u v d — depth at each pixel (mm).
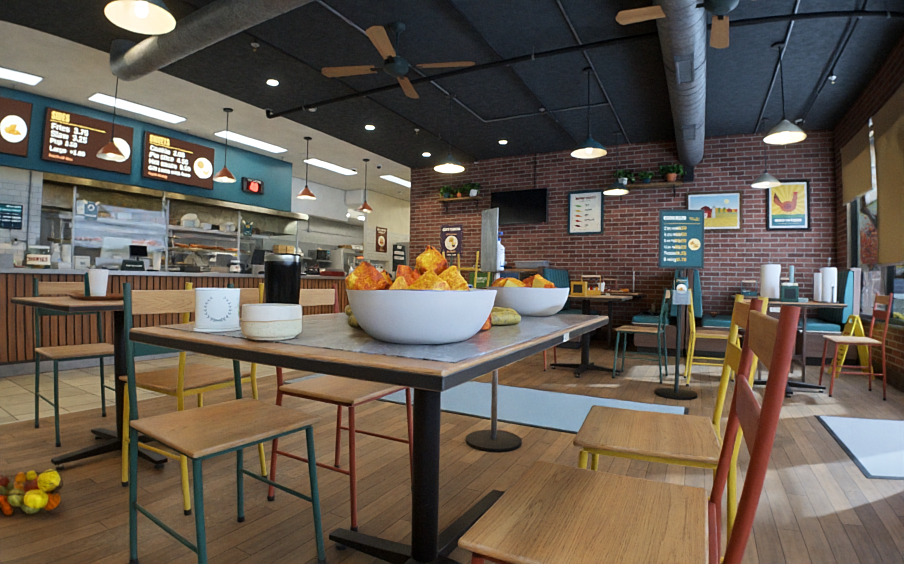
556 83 4831
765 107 5083
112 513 1515
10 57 3780
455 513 1684
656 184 6463
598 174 7045
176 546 1360
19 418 2412
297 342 780
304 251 13438
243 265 6031
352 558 1374
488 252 2429
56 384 2087
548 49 4101
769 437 518
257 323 779
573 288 4267
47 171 4979
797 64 3966
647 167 6703
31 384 3217
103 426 2436
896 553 1197
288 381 3792
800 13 3022
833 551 1304
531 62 4372
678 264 3525
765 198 5959
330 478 1961
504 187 7782
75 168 5257
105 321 4122
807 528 1473
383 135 6739
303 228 13382
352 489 1534
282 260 1087
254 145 7222
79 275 3905
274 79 4770
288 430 1237
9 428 2226
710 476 1989
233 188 7352
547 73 4599
